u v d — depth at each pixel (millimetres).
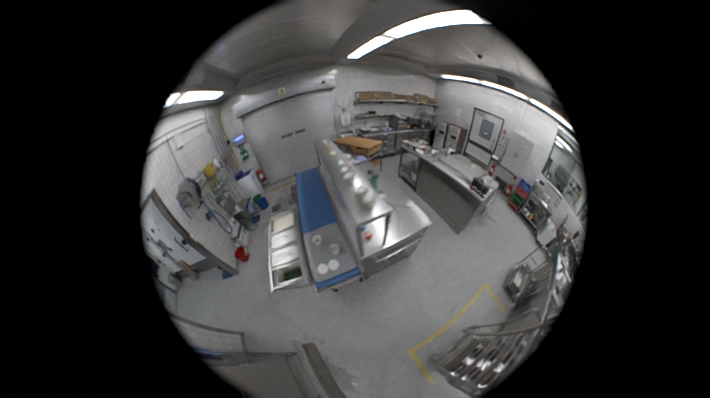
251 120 2157
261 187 3221
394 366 812
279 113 2445
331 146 1589
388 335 1146
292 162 3517
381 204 816
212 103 1034
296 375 538
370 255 1074
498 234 1905
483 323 920
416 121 3911
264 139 2677
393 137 3717
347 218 1350
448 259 1785
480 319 986
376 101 3317
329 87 2334
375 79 2782
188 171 831
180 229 600
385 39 911
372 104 3349
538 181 1485
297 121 2822
